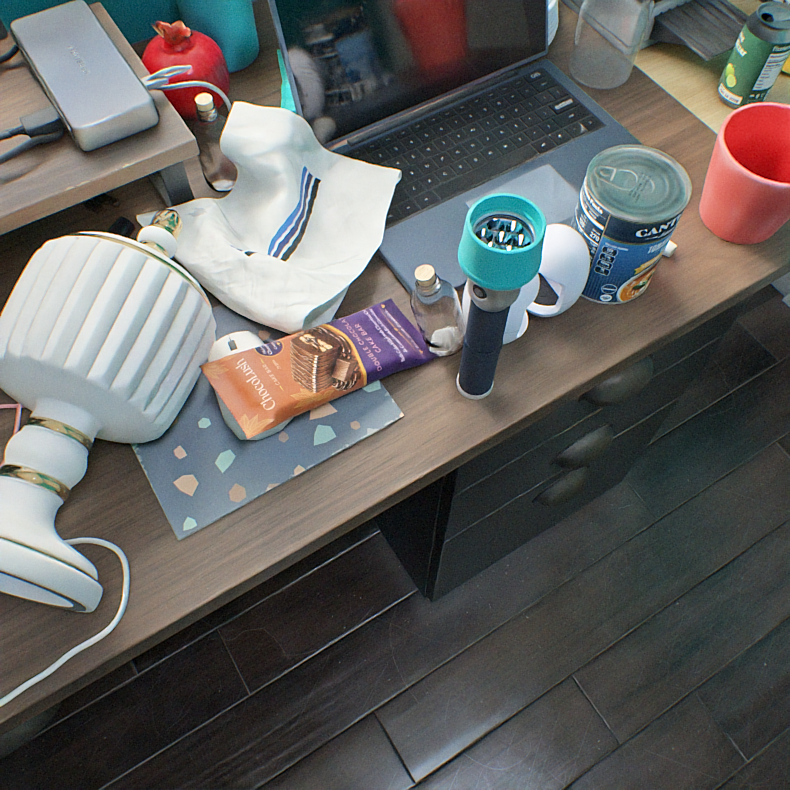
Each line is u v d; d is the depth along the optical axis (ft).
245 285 2.122
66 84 2.093
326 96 2.415
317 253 2.359
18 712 1.711
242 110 2.354
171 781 3.792
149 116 2.094
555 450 2.985
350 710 3.962
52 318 1.665
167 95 2.502
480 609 4.227
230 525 1.930
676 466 4.670
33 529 1.547
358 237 2.371
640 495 4.573
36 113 2.067
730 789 3.790
